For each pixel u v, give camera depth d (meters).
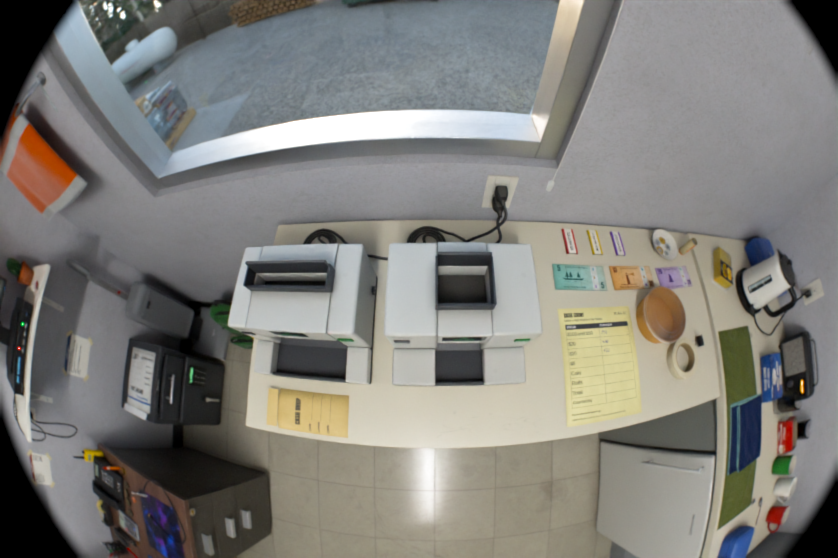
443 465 1.279
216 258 0.974
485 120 0.572
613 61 0.328
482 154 0.591
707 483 0.490
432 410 0.582
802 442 0.331
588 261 0.715
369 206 0.724
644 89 0.360
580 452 1.269
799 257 0.518
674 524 0.548
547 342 0.635
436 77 2.542
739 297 0.652
